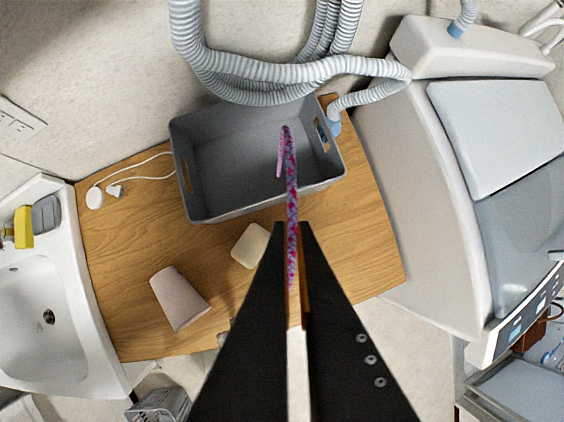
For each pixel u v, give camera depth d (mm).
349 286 467
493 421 767
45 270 521
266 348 54
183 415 933
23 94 182
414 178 377
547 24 193
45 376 387
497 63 273
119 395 369
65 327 516
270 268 77
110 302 437
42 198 411
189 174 418
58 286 532
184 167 484
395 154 411
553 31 259
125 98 315
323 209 485
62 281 397
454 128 283
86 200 450
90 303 406
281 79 230
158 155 482
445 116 289
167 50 263
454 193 295
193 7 132
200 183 476
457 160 301
